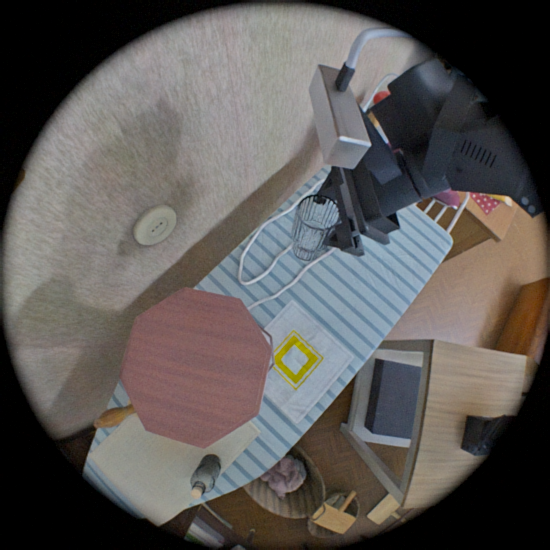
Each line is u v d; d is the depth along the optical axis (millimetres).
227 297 201
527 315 1167
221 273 490
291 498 1017
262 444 410
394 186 234
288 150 593
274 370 442
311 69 423
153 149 310
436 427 562
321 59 419
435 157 177
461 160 165
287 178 707
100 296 431
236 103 359
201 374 185
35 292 302
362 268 494
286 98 438
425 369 628
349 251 267
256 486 1003
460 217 701
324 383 437
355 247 260
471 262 1410
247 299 477
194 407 178
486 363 602
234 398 180
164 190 380
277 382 437
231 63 296
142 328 195
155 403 179
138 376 185
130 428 411
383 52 555
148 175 335
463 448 523
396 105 191
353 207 254
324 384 436
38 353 380
